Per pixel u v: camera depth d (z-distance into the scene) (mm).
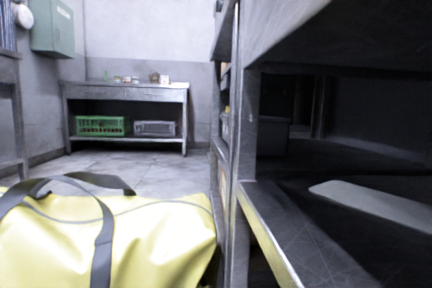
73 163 2169
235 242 426
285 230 240
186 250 469
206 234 487
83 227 536
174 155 2707
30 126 1955
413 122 660
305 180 420
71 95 2386
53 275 412
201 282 558
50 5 1889
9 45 1631
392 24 187
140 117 3107
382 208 296
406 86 684
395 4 152
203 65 3081
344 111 975
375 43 239
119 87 2422
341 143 992
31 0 1866
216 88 989
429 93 613
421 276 175
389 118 744
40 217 515
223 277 534
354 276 174
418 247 215
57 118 2351
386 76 395
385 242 222
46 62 2148
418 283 167
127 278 458
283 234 232
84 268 420
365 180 431
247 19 335
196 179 1822
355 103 908
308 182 409
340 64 351
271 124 585
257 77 381
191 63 3061
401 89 701
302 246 212
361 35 217
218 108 1003
